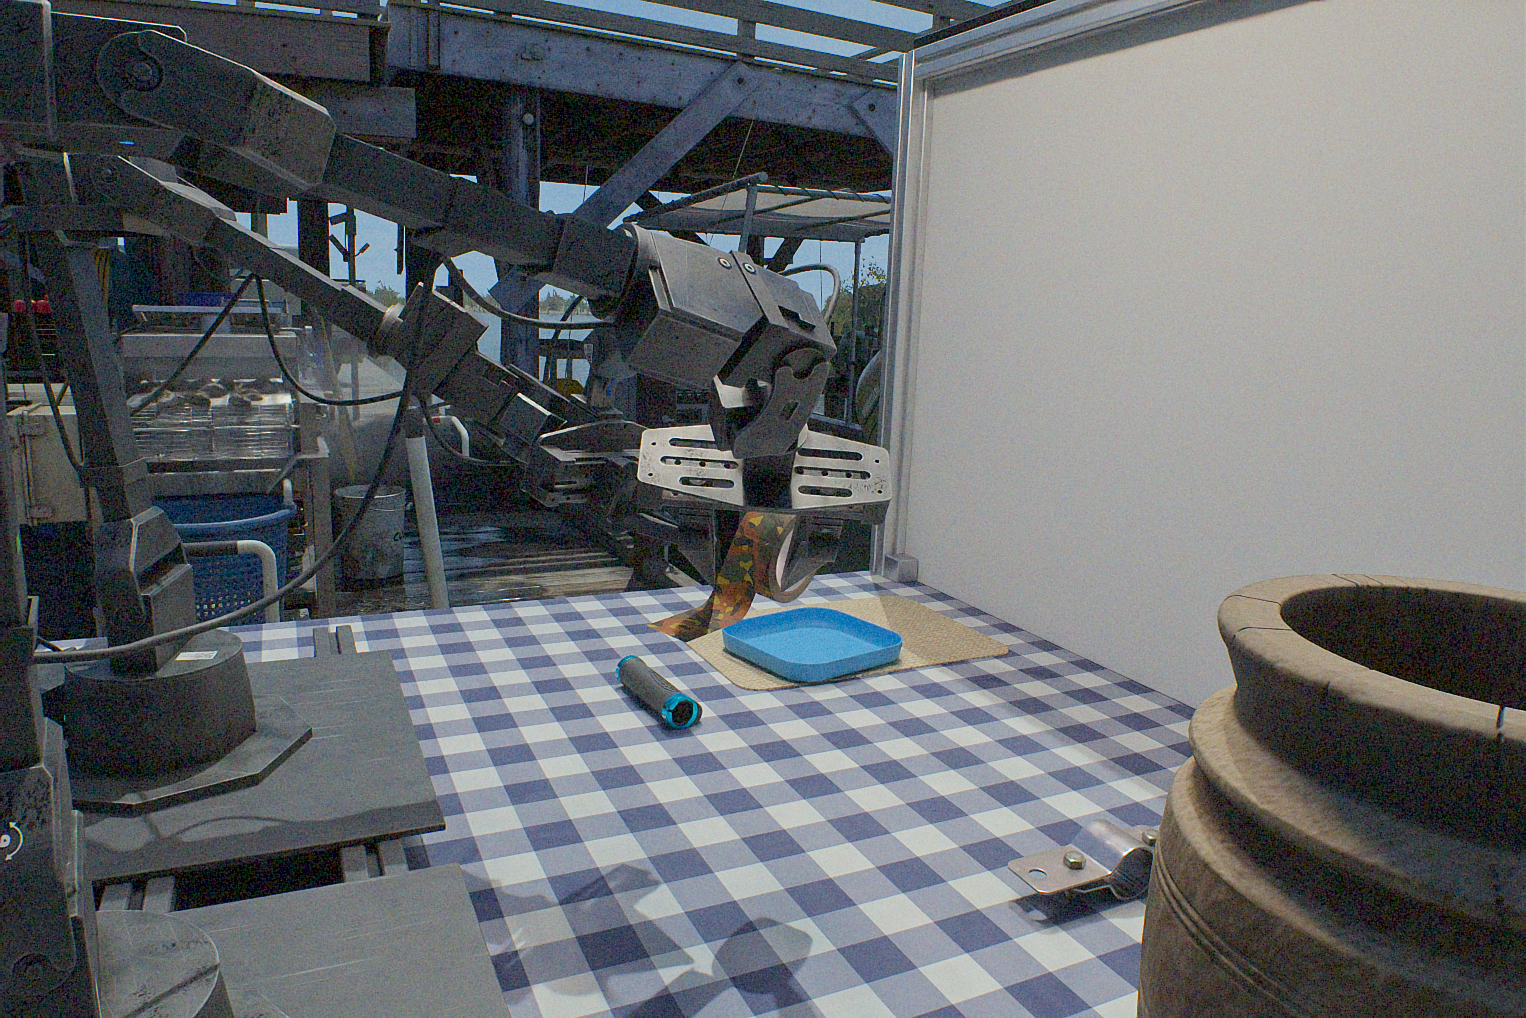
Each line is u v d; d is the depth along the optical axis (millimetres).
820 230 6413
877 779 896
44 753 360
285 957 545
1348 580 444
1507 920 280
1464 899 286
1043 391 1280
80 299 694
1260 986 332
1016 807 854
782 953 647
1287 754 348
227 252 705
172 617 758
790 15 6255
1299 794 335
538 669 1125
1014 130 1302
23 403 8727
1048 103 1242
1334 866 315
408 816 705
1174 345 1087
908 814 835
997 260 1347
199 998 393
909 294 1509
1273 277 971
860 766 921
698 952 644
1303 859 331
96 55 307
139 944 423
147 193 660
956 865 760
